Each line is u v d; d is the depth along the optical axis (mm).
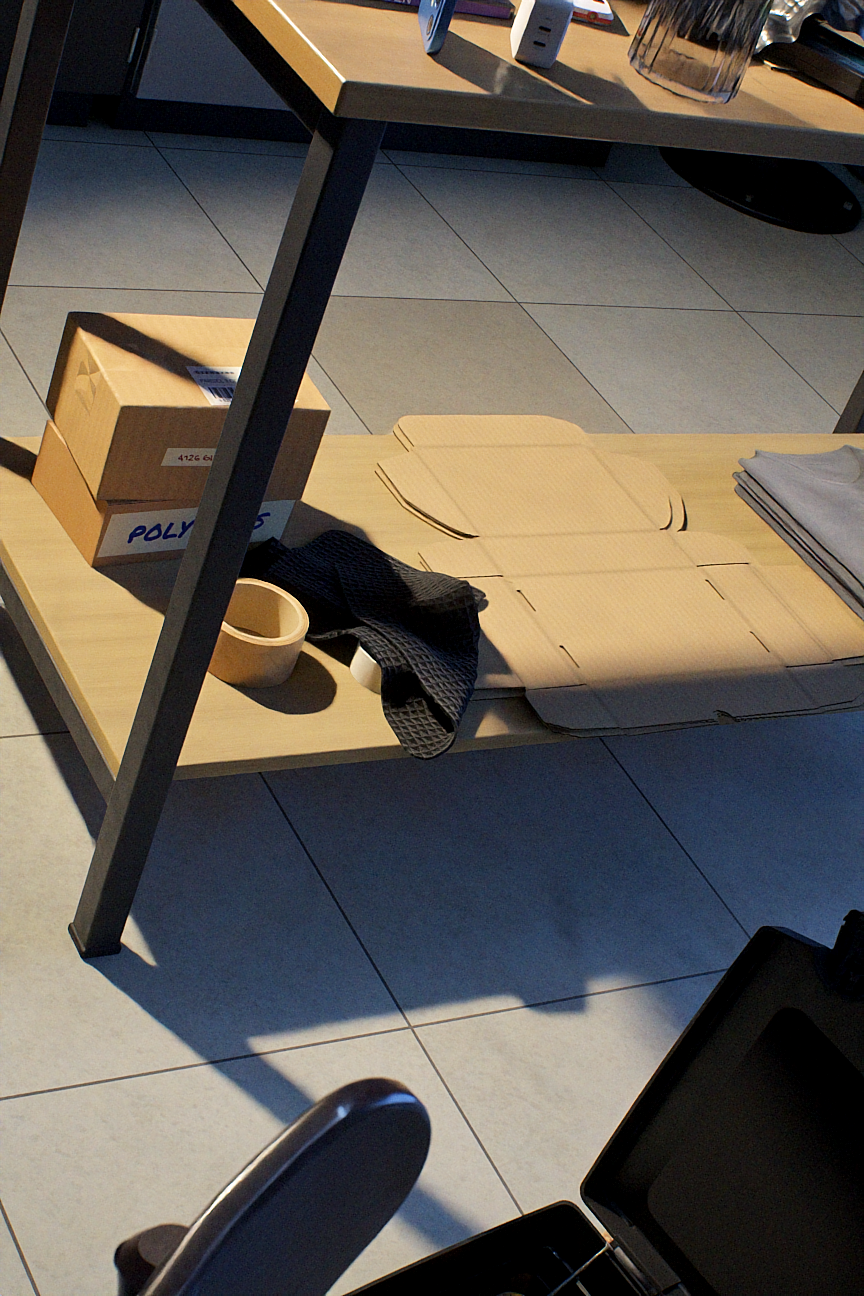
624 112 1388
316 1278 655
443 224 3122
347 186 1355
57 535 1891
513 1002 1867
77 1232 1530
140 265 2728
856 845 2215
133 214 2836
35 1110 1606
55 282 2624
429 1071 1769
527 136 3388
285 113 3147
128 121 3032
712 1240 1568
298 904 1880
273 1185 597
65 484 1888
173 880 1854
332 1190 631
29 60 1746
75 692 1742
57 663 1770
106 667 1765
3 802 1863
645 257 3261
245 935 1828
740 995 1547
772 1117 1528
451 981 1864
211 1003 1753
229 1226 585
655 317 3098
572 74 1408
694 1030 1560
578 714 1910
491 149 3372
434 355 2785
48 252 2679
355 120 1324
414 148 3300
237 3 1380
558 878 2021
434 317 2872
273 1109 1683
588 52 1454
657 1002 1926
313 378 2635
